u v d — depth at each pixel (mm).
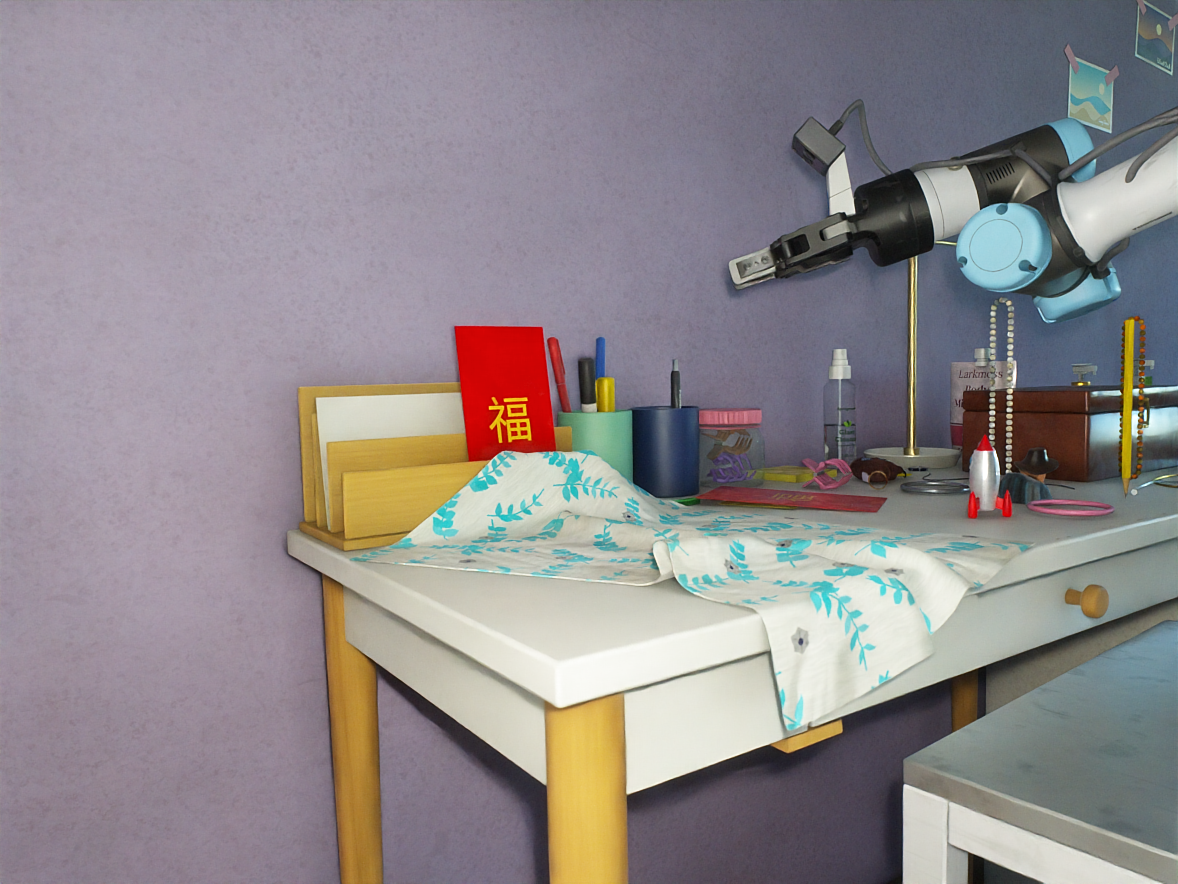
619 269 979
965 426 1060
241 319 758
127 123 702
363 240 814
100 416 702
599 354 920
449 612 495
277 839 800
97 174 692
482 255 883
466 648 478
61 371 686
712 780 1101
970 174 735
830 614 495
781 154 1110
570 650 417
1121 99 1577
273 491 781
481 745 913
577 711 436
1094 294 703
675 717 479
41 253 674
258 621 780
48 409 682
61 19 673
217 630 761
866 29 1186
